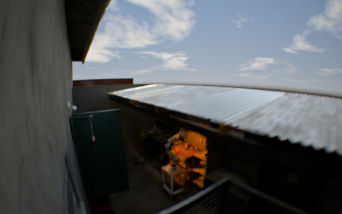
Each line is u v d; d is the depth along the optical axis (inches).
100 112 115.96
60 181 28.61
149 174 169.76
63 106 63.96
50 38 30.65
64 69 75.85
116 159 128.99
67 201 37.15
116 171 130.10
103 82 281.07
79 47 129.72
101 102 190.72
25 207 8.82
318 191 66.03
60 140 42.38
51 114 33.19
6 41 8.57
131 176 163.39
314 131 30.49
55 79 42.92
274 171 94.93
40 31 20.45
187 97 94.72
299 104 56.35
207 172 114.63
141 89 171.20
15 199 7.60
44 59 26.23
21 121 13.18
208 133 57.30
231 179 43.32
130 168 180.48
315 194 67.47
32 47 17.17
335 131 27.42
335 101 53.21
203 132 59.47
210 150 111.72
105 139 121.05
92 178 117.54
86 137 111.58
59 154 35.92
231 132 91.19
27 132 14.80
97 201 97.21
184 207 33.52
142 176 164.91
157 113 86.34
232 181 42.31
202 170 140.38
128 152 224.26
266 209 83.33
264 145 40.02
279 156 35.30
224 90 107.23
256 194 35.37
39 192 13.94
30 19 14.07
